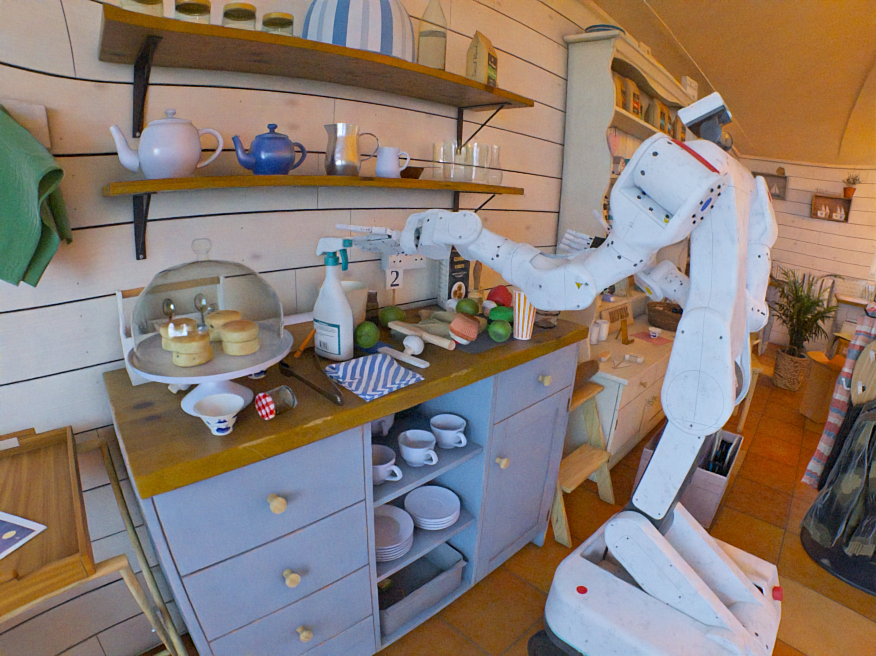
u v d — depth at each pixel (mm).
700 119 749
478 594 1408
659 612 897
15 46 599
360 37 854
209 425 644
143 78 738
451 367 990
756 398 2996
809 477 1585
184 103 827
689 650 781
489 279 1722
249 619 738
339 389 854
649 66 1812
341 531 862
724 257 779
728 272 778
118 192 620
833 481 1253
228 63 806
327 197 1158
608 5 1747
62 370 774
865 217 3766
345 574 901
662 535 1003
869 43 1643
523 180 1725
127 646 975
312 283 1194
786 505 1767
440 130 1367
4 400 698
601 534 1269
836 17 1482
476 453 1154
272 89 962
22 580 417
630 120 1881
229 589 694
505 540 1408
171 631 775
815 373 2611
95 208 756
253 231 1037
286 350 728
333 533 848
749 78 2235
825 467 1470
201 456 598
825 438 1504
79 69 659
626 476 2101
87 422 833
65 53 639
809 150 3553
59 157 678
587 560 1191
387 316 1216
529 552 1613
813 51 1740
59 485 618
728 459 1812
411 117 1276
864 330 1368
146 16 547
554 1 1593
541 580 1470
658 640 818
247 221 1019
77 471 643
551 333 1269
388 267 1320
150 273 881
